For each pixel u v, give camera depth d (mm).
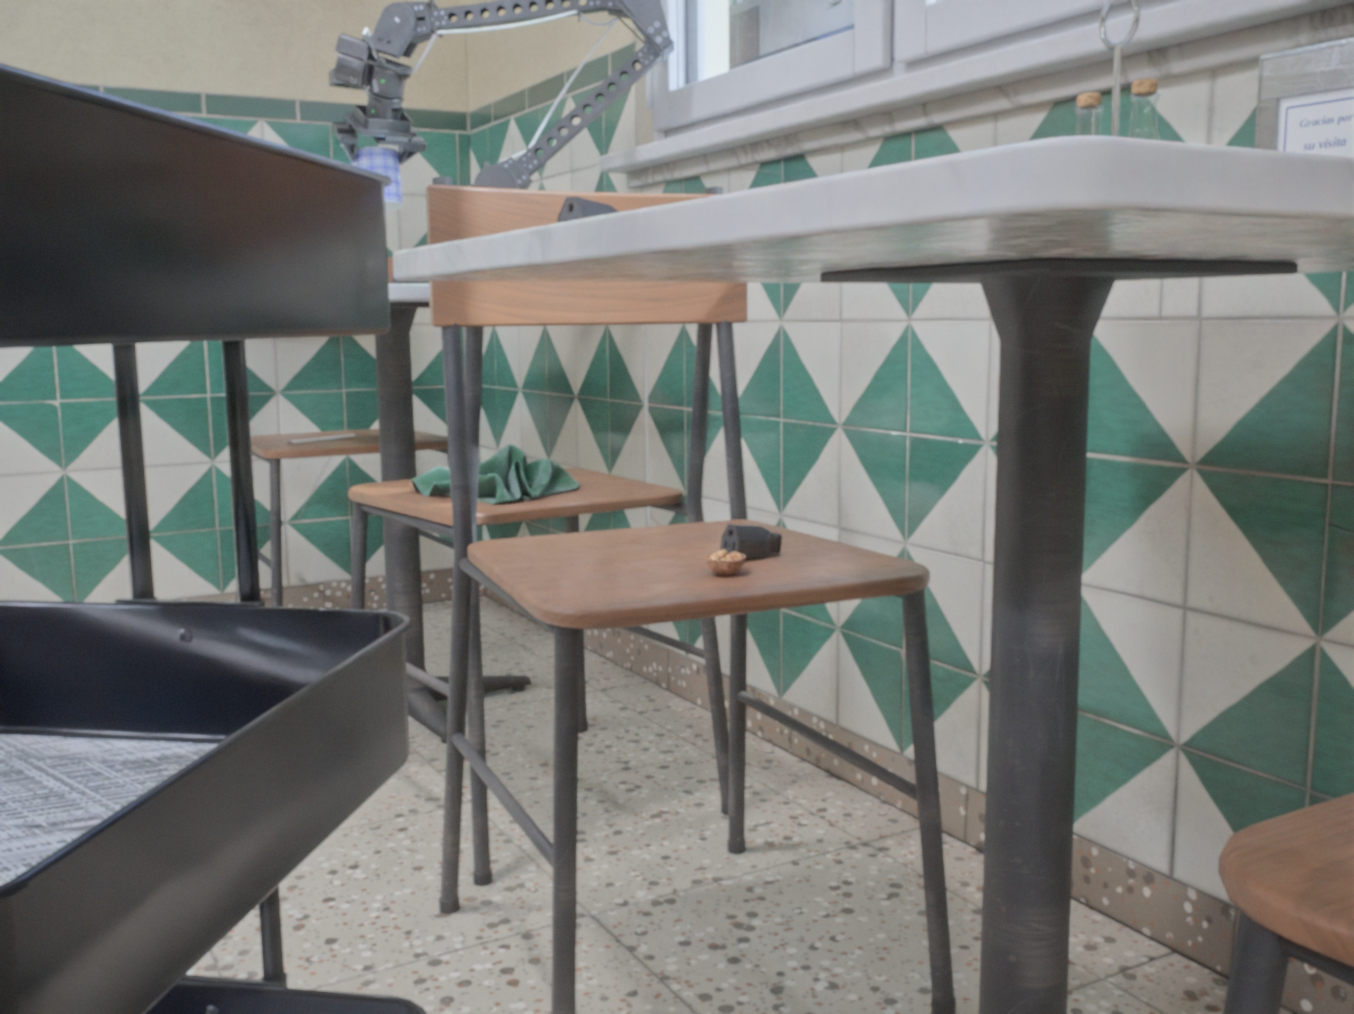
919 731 1204
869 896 1498
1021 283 814
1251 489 1232
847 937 1400
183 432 2757
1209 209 406
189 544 2793
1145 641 1361
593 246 658
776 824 1714
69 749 794
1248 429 1229
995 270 737
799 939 1397
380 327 709
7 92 402
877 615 1768
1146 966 1331
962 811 1645
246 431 788
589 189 2450
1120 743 1403
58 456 2642
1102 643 1413
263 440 2555
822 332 1825
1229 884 539
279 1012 834
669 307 1476
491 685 2303
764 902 1486
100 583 2713
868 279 841
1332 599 1167
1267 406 1209
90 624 812
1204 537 1284
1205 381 1267
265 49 2741
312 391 2884
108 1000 463
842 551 1275
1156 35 1214
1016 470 847
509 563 1232
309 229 618
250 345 2803
